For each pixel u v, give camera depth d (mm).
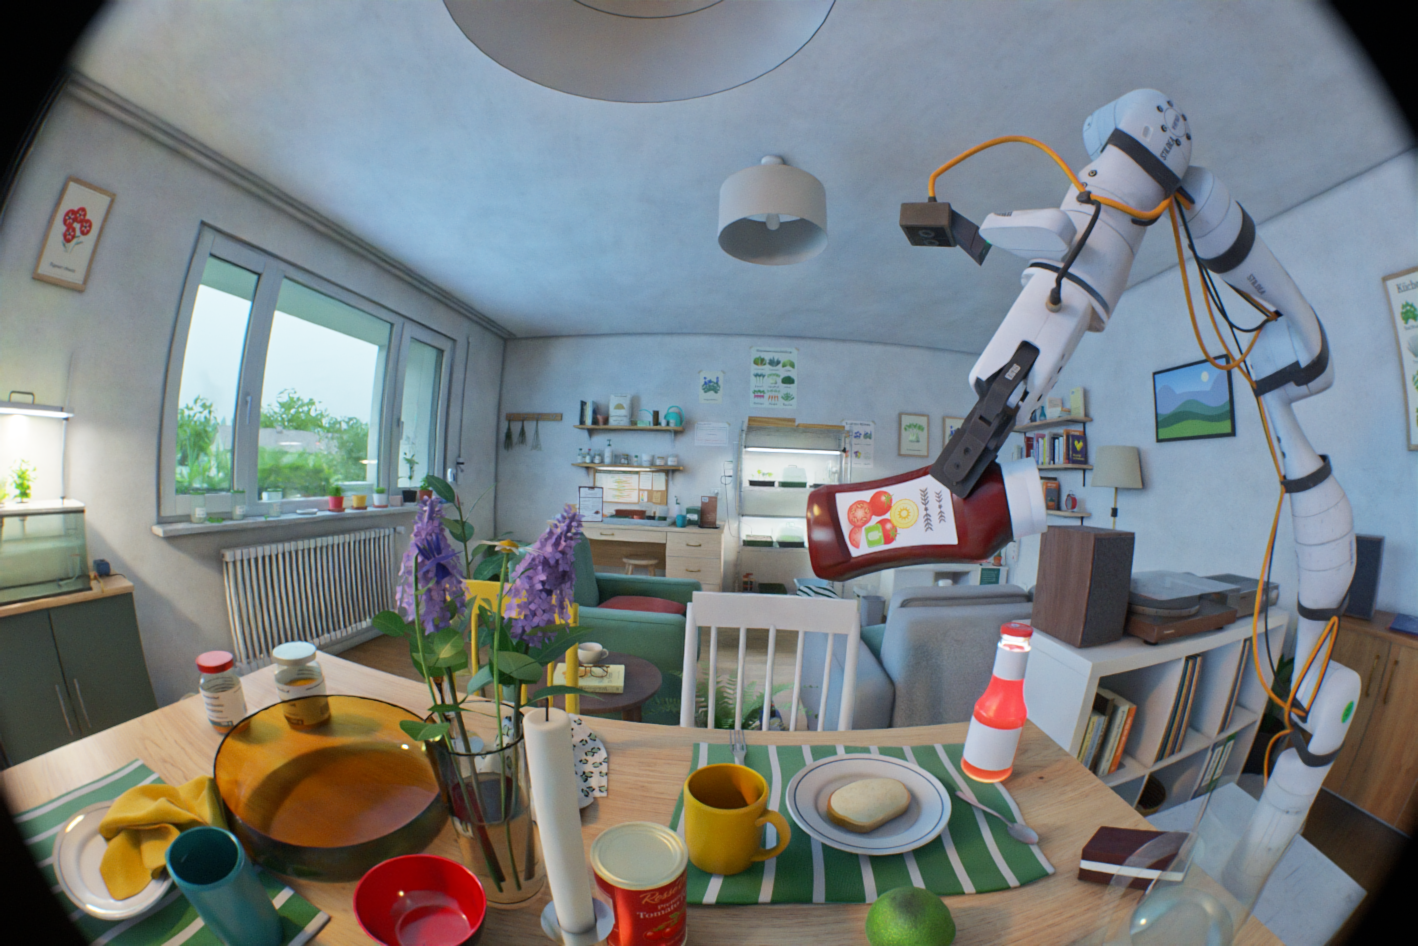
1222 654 789
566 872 168
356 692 592
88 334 500
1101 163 206
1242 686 831
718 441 4100
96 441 619
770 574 4095
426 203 1734
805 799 460
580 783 473
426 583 311
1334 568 174
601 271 2748
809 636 1797
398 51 792
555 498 4178
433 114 1145
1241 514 1275
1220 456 1427
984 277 2398
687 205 1981
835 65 1038
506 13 275
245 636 1350
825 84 1133
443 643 268
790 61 1045
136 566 823
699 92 394
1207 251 214
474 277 2695
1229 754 787
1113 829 272
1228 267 204
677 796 486
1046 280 239
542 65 345
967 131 1222
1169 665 780
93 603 480
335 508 2053
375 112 1034
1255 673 785
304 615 1766
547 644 355
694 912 302
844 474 3807
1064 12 561
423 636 321
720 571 3473
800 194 1416
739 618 1024
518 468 4192
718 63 372
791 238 1793
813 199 1446
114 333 637
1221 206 175
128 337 716
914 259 2337
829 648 991
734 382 4088
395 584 2717
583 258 2547
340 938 166
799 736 638
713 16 338
